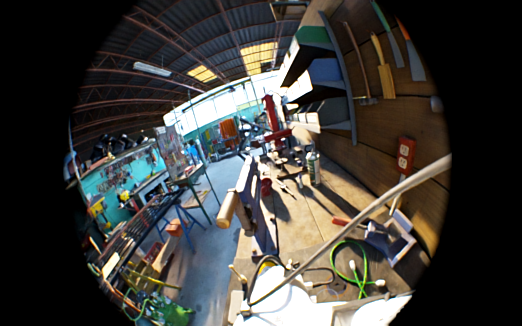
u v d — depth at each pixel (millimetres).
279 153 1235
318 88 554
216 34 2569
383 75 180
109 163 1746
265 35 3231
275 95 2813
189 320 473
